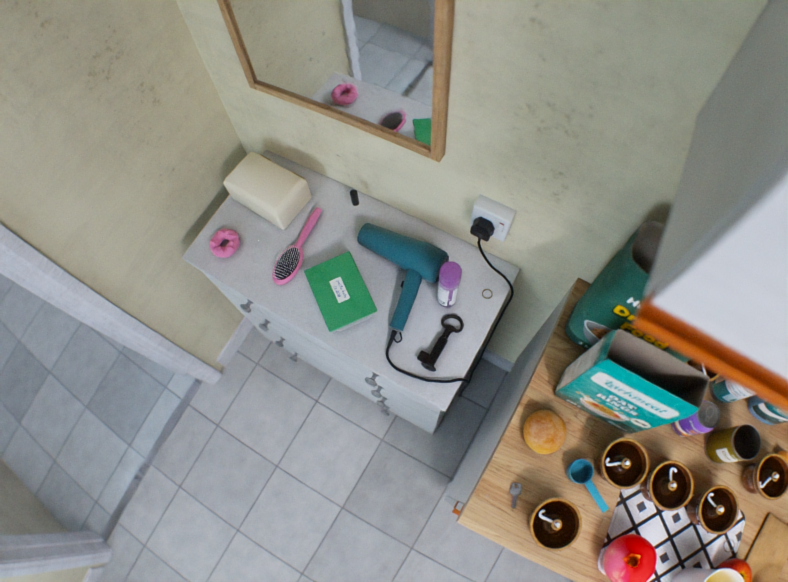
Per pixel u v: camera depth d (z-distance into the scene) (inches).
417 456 70.83
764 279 12.29
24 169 30.48
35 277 35.58
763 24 14.20
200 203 53.39
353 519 67.65
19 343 79.72
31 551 48.61
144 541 66.45
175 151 45.59
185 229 53.08
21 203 31.57
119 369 77.28
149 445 72.31
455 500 46.38
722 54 17.98
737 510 30.55
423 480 69.47
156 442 72.34
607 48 21.58
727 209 12.39
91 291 42.58
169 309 57.03
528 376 41.88
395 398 55.44
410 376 42.82
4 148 27.96
